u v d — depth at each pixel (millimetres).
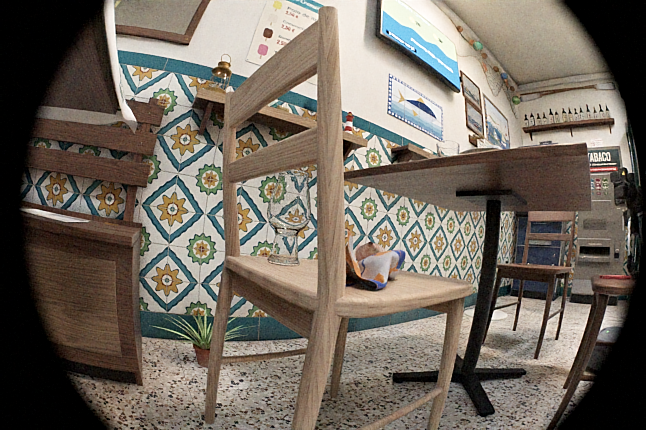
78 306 461
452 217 2046
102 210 815
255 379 819
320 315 307
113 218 845
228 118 567
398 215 1692
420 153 1608
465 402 701
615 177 579
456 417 617
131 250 574
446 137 2026
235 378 795
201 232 1061
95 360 468
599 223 1936
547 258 2457
